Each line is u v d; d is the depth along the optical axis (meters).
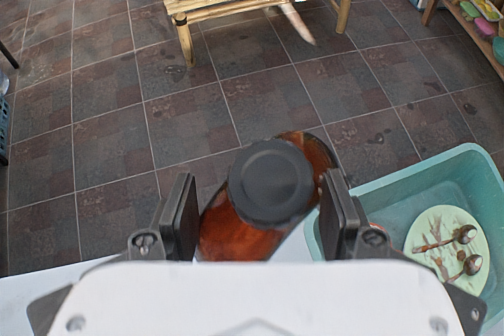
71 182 1.616
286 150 0.122
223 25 1.928
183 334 0.068
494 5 1.473
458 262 0.534
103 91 1.835
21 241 1.519
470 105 1.484
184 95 1.739
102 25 2.095
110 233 1.477
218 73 1.771
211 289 0.078
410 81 1.597
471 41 1.669
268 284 0.078
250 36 1.861
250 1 1.520
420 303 0.065
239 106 1.664
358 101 1.586
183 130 1.649
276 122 1.597
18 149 1.758
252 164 0.123
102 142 1.688
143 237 0.123
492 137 1.387
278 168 0.120
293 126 1.576
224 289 0.078
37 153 1.724
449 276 0.527
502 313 0.393
